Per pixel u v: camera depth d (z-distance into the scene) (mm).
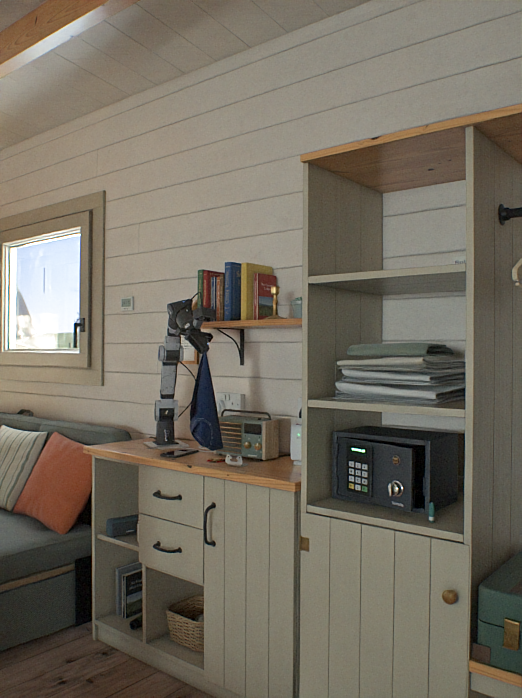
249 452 2207
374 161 1745
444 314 1966
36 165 3496
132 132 2954
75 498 2574
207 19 2321
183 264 2724
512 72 1829
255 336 2461
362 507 1726
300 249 2324
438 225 1979
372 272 1627
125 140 2988
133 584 2534
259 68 2456
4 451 2961
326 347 1832
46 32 2272
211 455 2289
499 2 1852
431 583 1513
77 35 2492
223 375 2570
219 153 2590
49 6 2262
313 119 2289
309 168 1761
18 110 3206
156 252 2837
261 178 2445
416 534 1545
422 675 1524
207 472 2040
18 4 2313
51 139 3404
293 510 1835
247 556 1948
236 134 2531
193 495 2101
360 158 1719
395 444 1914
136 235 2928
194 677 2145
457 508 1714
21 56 2422
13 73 2831
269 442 2184
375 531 1612
